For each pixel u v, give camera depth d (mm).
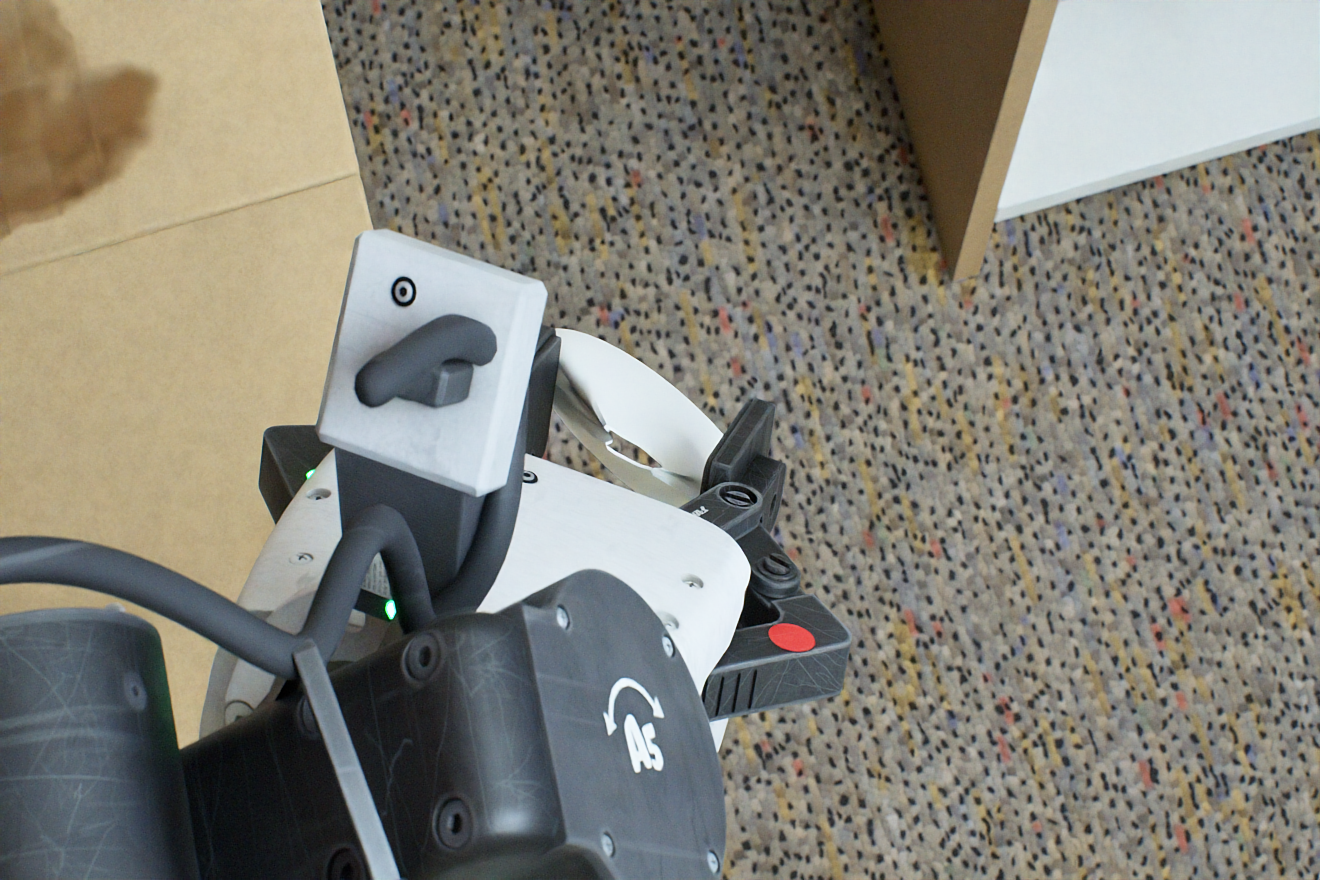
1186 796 1916
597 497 720
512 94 2034
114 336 1057
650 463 1965
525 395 623
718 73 2044
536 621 560
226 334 1059
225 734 571
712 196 2018
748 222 2014
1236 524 1968
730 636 707
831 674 722
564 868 557
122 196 1072
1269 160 2041
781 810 1904
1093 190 1947
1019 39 1730
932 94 1953
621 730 574
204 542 1037
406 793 547
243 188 1074
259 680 657
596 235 2008
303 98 1085
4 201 1068
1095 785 1916
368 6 2048
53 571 537
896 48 2022
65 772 527
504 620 555
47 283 1061
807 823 1902
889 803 1908
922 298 2004
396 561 596
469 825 540
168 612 541
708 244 2009
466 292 603
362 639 646
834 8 2060
